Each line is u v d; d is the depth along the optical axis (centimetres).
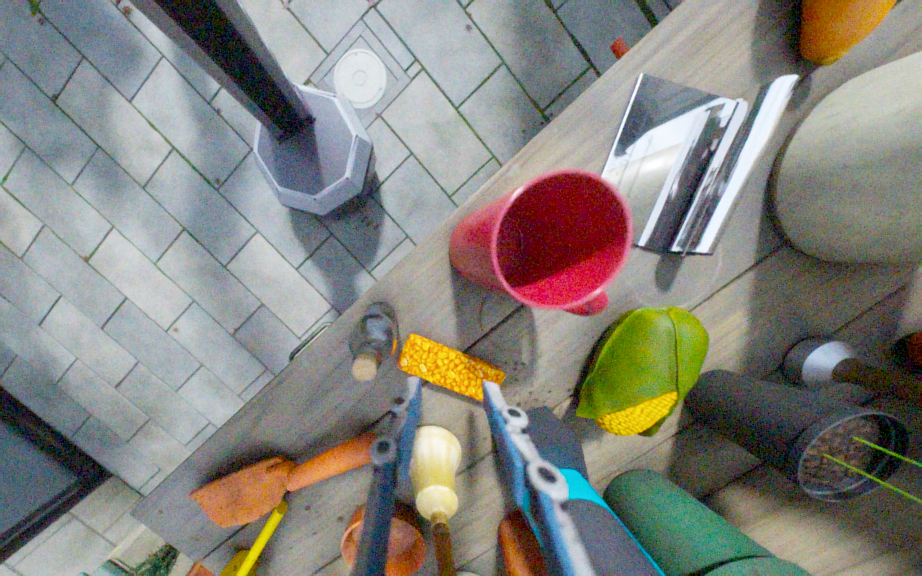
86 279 111.7
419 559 25.3
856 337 21.1
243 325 113.9
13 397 126.3
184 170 100.5
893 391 17.1
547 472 9.3
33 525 107.7
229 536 28.2
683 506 20.3
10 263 111.2
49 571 101.4
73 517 115.1
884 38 16.6
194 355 118.0
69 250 109.1
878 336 21.0
